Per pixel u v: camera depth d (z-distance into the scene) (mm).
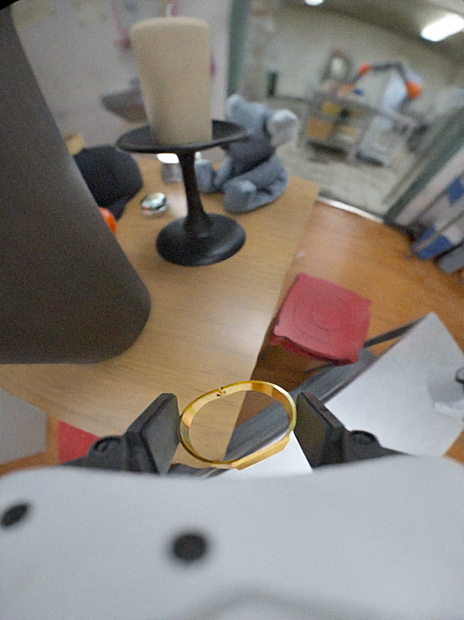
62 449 395
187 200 189
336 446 65
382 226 1408
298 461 398
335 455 63
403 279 1299
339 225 1306
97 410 207
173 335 240
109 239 126
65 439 403
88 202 86
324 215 1307
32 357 103
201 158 1013
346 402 439
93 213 95
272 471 386
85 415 202
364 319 612
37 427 689
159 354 233
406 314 1232
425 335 518
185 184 164
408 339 502
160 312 242
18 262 54
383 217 1422
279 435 412
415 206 1126
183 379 233
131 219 261
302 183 343
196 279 258
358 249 1279
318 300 597
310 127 1302
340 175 1529
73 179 63
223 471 381
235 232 268
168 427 78
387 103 3007
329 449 68
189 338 242
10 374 185
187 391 231
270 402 981
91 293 120
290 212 313
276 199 316
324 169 1513
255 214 299
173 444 83
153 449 61
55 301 90
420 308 1272
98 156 159
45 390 195
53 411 193
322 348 568
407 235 1452
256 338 256
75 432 414
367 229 1356
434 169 748
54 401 196
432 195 965
